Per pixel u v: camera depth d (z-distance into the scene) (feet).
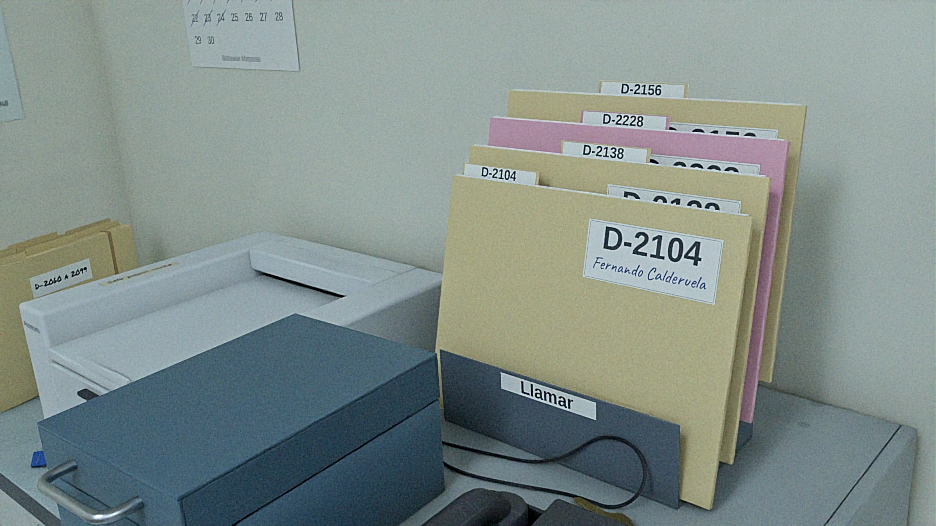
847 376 2.744
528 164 2.624
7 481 3.921
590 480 2.406
